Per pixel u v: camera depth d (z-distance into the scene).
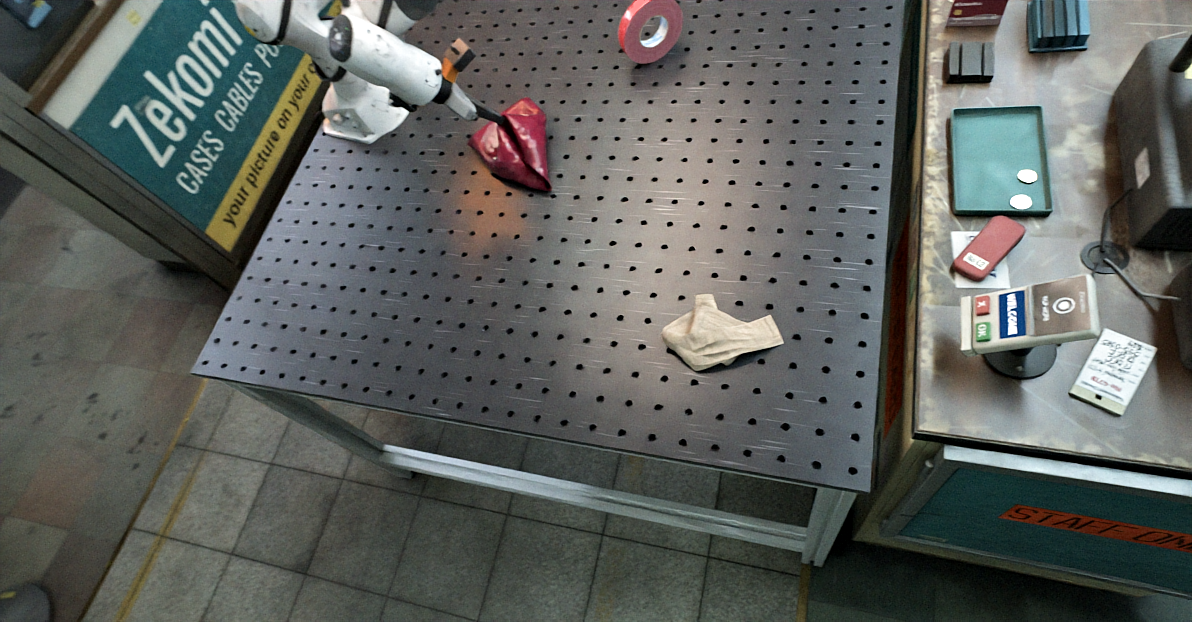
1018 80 1.108
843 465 0.950
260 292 1.395
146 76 2.180
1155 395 0.845
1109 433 0.837
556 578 1.826
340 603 1.945
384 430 2.179
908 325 1.092
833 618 1.620
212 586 2.074
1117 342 0.877
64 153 1.960
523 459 2.012
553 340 1.164
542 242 1.270
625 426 1.059
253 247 2.664
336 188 1.486
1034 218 0.991
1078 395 0.859
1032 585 1.554
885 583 1.627
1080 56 1.100
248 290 1.407
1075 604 1.519
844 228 1.124
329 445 2.205
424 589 1.903
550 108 1.434
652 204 1.247
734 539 1.759
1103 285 0.922
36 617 2.159
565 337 1.161
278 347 1.313
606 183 1.298
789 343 1.055
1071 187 0.999
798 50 1.335
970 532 1.221
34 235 3.137
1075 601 1.522
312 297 1.352
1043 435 0.854
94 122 2.044
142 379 2.551
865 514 1.404
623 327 1.142
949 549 1.347
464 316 1.236
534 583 1.835
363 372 1.234
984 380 0.902
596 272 1.208
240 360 1.322
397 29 1.092
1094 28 1.118
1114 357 0.870
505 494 1.975
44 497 2.401
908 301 1.121
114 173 2.114
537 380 1.136
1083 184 0.996
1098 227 0.961
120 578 2.169
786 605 1.658
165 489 2.287
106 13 2.037
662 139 1.319
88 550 2.250
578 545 1.853
